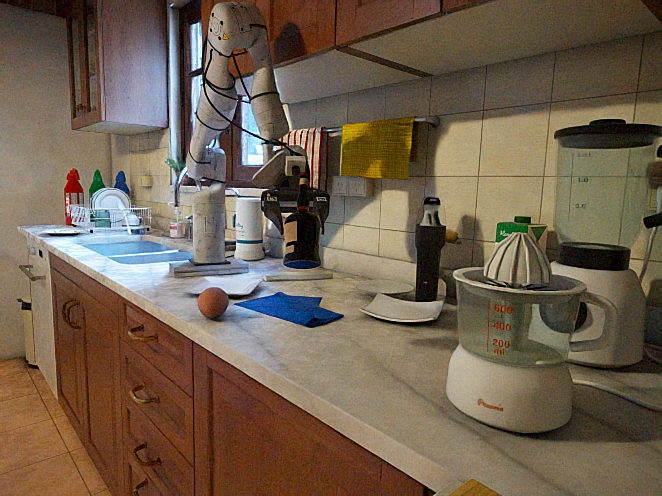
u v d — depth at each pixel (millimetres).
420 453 445
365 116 1286
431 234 1002
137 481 1288
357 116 1310
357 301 1037
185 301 990
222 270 1299
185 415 979
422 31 804
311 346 735
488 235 1027
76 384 1803
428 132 1129
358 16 850
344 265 1377
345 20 876
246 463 792
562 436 484
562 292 455
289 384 603
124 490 1380
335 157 1393
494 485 400
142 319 1162
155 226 2526
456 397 523
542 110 918
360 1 851
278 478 716
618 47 811
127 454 1328
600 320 660
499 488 396
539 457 444
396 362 678
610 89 825
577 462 438
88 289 1538
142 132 2582
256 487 771
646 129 627
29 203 2826
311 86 1270
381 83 1208
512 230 875
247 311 927
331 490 617
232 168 1992
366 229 1315
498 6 686
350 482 591
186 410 973
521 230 859
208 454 908
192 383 940
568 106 880
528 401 472
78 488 1679
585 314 664
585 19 726
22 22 2690
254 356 684
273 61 1063
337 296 1079
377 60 993
